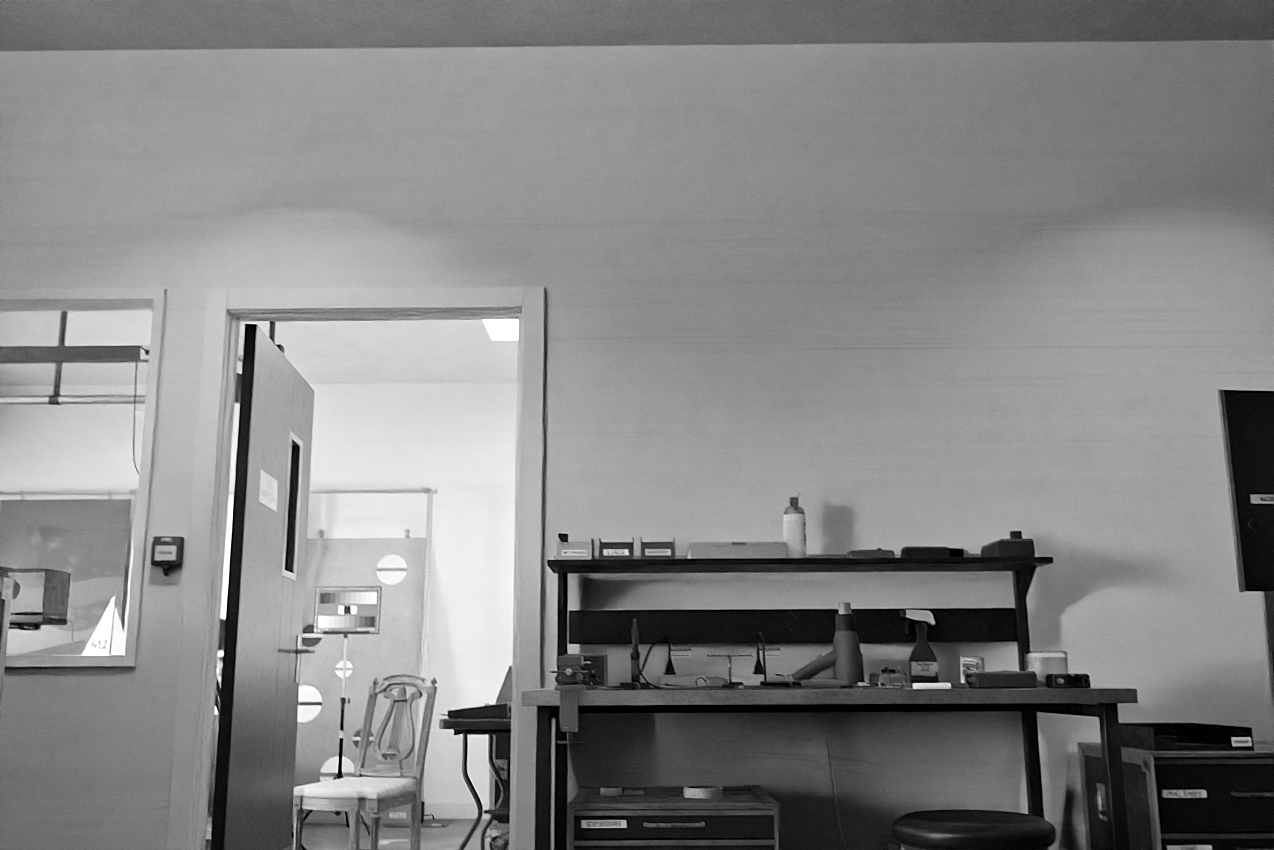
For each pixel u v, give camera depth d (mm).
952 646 3567
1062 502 3654
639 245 3838
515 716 3535
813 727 3522
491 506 8310
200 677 3553
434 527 8283
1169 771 2976
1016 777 3487
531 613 3583
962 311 3783
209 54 3991
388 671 7919
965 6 3760
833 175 3882
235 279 3826
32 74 3981
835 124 3919
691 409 3724
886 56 3968
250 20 3820
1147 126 3908
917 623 3491
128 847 3468
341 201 3878
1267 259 3810
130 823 3482
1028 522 3642
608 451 3699
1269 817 2951
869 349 3759
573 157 3903
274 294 3798
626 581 3615
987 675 2865
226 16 3797
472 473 8359
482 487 8338
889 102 3934
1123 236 3830
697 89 3949
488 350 7662
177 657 3580
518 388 3765
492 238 3847
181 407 3740
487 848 6483
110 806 3492
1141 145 3894
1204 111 3917
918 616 3485
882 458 3687
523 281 3816
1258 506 3148
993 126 3913
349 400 8476
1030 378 3736
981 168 3883
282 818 4322
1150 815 2963
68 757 3522
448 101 3948
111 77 3976
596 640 3511
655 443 3703
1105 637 3569
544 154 3906
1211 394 3720
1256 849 2903
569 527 3651
